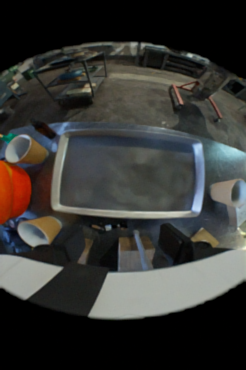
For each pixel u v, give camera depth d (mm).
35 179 327
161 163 323
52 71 1386
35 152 251
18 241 278
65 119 1234
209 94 781
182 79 1290
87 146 328
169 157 324
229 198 209
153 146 326
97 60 1373
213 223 311
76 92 1011
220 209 313
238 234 302
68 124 335
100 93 1257
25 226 235
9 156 232
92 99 1139
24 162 245
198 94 876
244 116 1229
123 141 328
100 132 312
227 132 1203
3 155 334
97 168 324
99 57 1200
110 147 327
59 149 300
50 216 316
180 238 55
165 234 75
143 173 322
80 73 657
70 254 54
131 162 324
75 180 323
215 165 322
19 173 242
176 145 325
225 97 1263
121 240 288
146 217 282
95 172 324
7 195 179
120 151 326
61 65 363
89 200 320
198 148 305
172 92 1252
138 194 319
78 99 1255
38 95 1291
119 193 320
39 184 325
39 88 1313
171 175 321
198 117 1218
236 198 240
